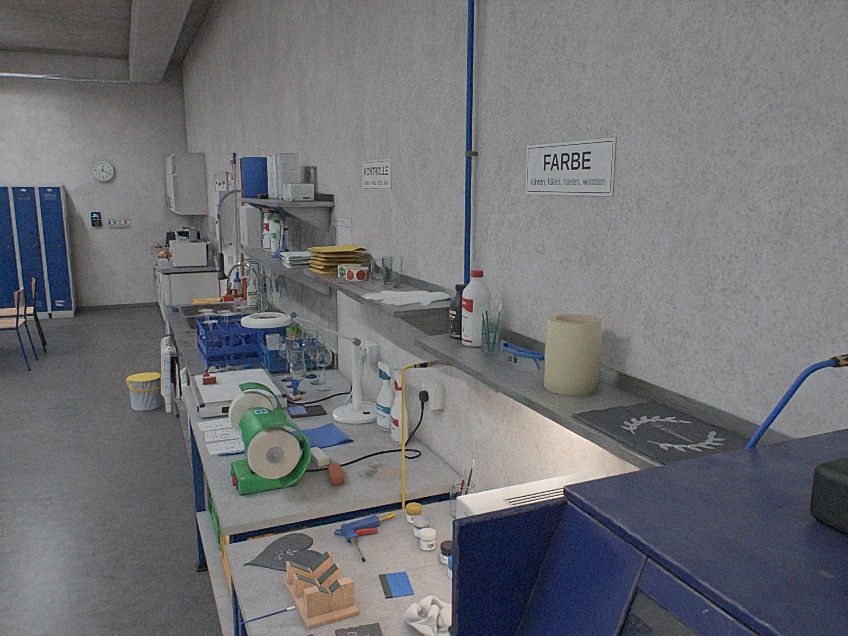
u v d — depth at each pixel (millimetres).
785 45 1037
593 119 1464
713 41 1159
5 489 4138
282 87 4136
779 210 1067
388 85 2540
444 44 2089
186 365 3563
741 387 1159
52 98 9332
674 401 1297
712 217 1188
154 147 9939
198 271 7701
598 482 725
